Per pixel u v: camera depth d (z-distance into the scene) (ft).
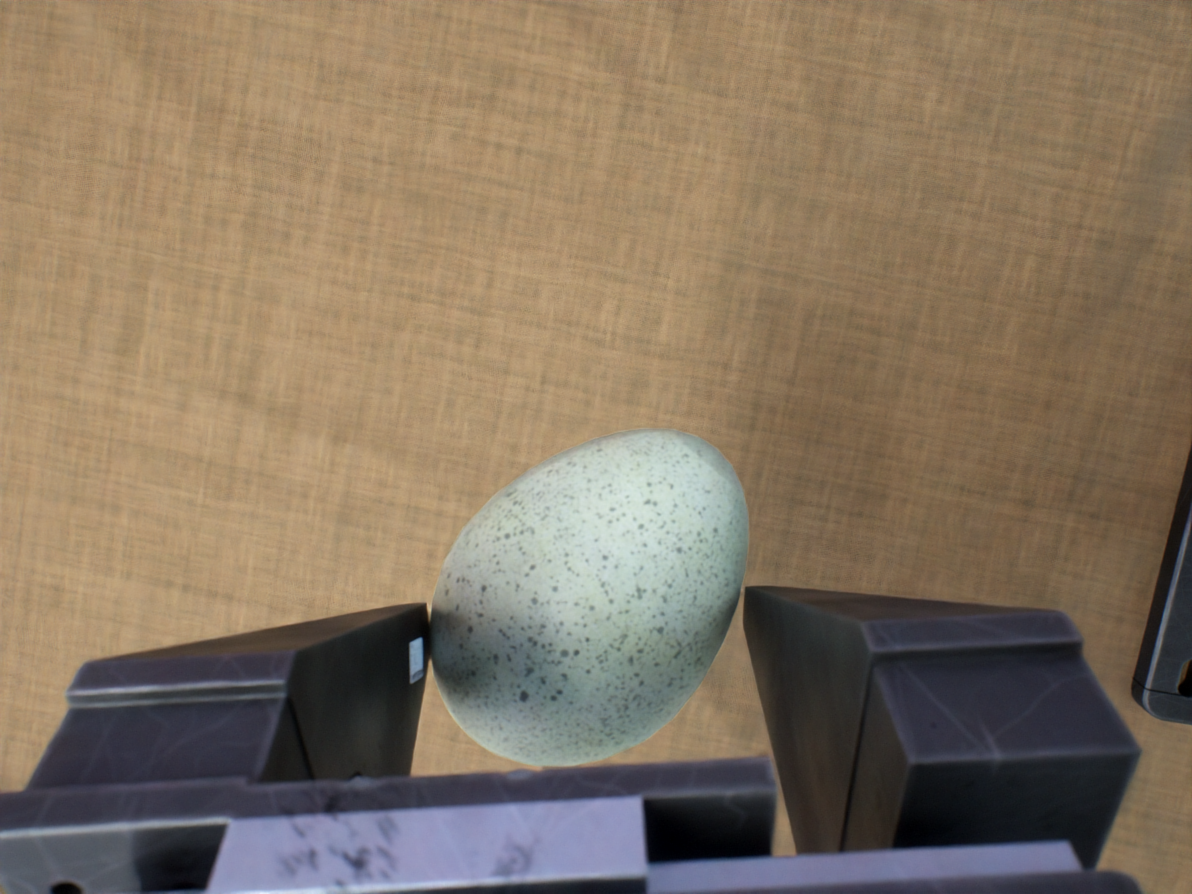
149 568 1.195
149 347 1.155
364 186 1.112
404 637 0.582
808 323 1.103
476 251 1.115
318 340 1.141
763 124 1.075
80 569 1.201
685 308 1.109
